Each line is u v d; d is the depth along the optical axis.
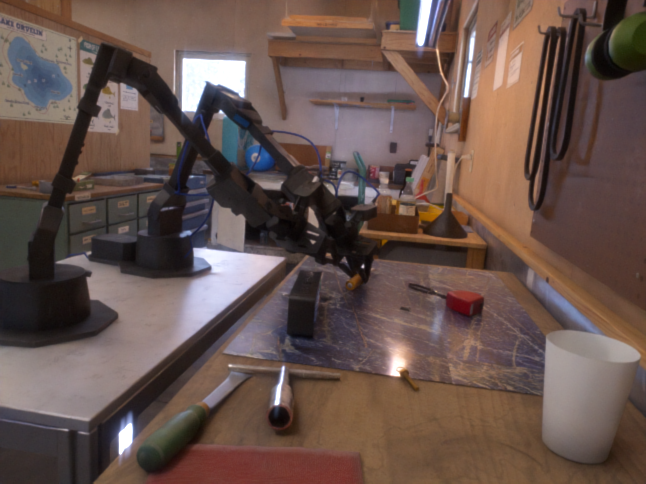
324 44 5.037
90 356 0.710
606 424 0.523
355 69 5.628
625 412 0.659
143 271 1.136
